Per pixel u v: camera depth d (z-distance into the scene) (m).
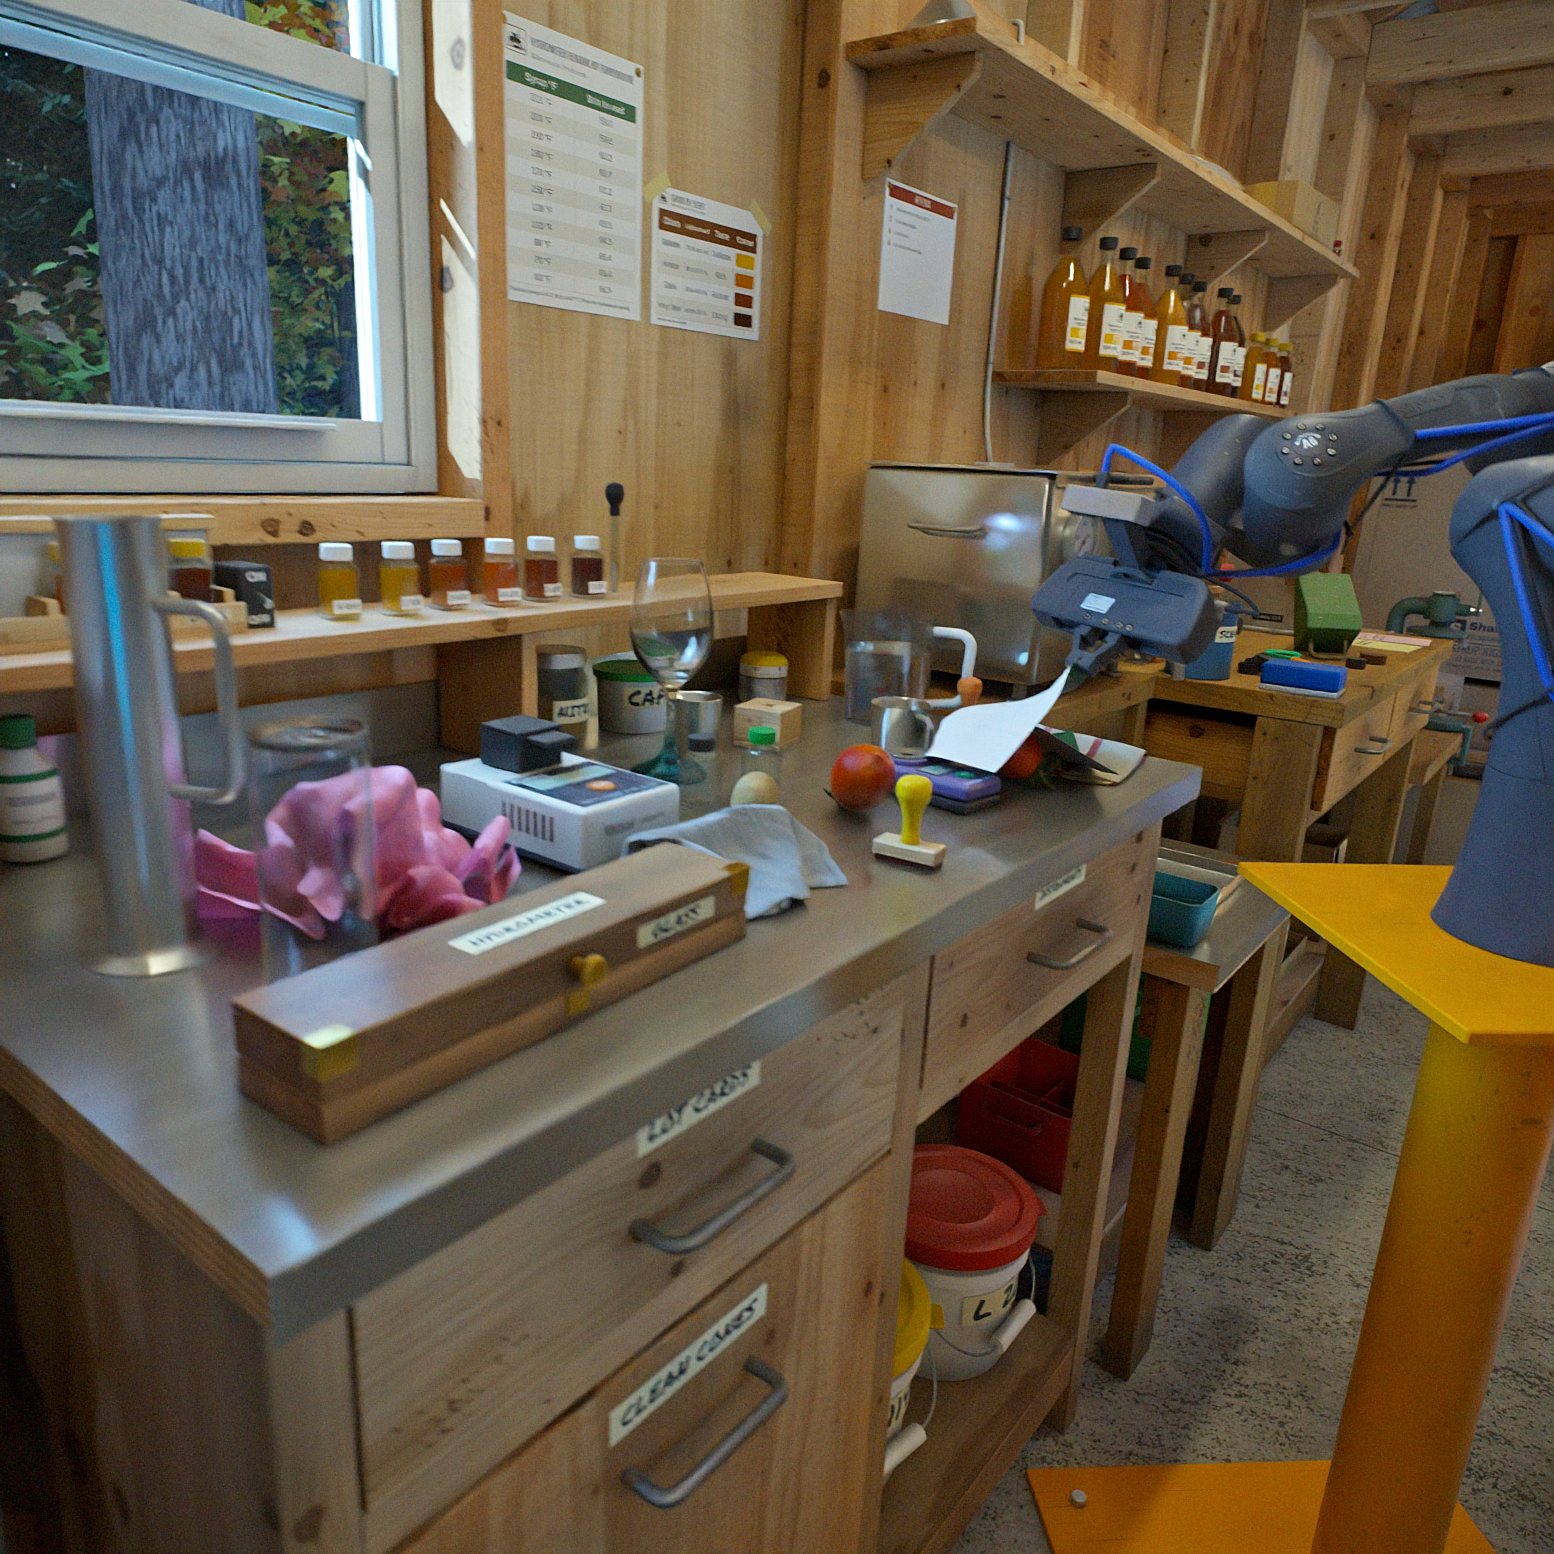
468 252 1.136
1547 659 0.874
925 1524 1.179
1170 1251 1.854
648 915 0.676
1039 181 1.926
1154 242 2.339
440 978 0.575
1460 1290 1.005
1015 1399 1.342
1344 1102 2.321
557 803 0.847
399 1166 0.507
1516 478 0.904
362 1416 0.529
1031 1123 1.742
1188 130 2.422
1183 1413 1.536
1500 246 5.287
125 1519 0.658
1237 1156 1.863
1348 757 1.815
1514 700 0.911
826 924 0.791
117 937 0.678
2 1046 0.590
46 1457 0.739
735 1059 0.657
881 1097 0.878
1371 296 3.878
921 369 1.762
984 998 0.994
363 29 1.101
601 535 1.450
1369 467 1.044
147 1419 0.600
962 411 1.883
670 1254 0.647
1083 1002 2.106
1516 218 5.130
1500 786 0.924
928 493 1.546
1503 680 0.930
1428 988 0.854
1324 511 1.061
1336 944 0.949
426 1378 0.556
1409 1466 1.061
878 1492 1.039
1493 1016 0.814
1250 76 2.825
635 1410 0.702
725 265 1.523
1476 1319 1.010
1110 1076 1.350
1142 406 2.447
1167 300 2.167
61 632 0.803
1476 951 0.926
